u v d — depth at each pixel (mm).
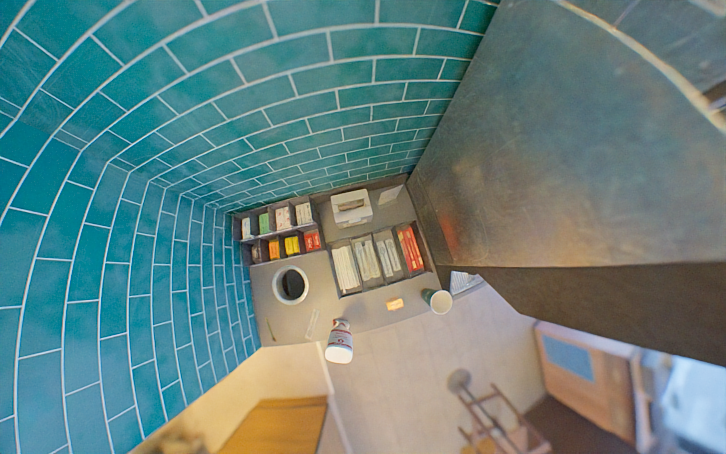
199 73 187
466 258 501
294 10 159
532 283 255
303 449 574
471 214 438
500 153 287
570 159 155
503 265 339
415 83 347
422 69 310
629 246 91
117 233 226
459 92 338
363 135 506
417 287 746
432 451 858
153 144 253
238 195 614
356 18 191
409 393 1135
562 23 91
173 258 383
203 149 342
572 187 161
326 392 1151
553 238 205
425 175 667
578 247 161
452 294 668
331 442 759
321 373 1224
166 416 165
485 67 239
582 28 75
